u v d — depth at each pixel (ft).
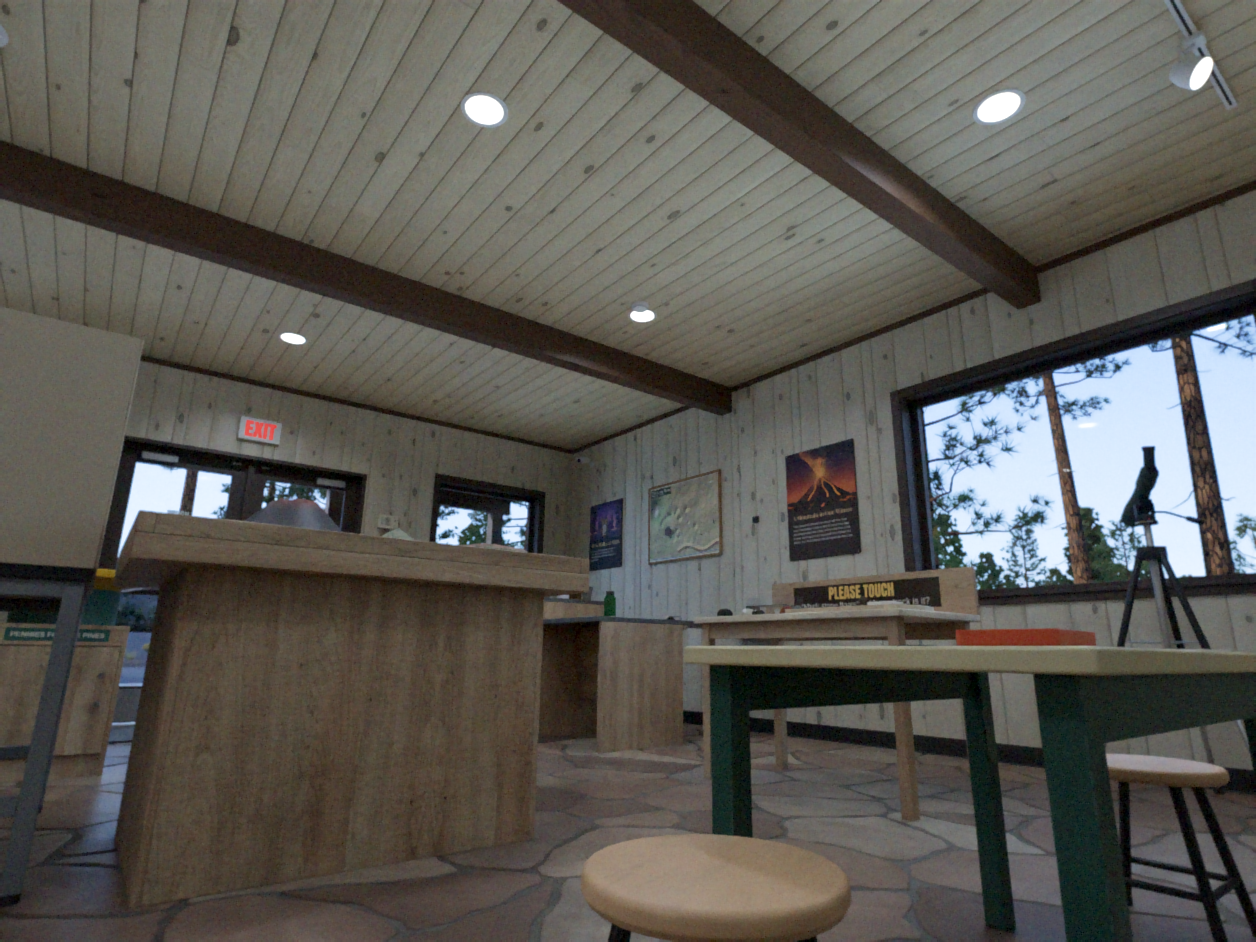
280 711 5.703
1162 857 6.506
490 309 14.915
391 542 6.268
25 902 4.993
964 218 11.509
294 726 5.746
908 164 10.478
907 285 13.890
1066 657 2.270
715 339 16.381
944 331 14.481
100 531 5.602
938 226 10.823
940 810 8.383
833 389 16.519
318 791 5.765
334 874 5.704
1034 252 12.705
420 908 4.976
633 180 10.912
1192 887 5.670
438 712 6.503
